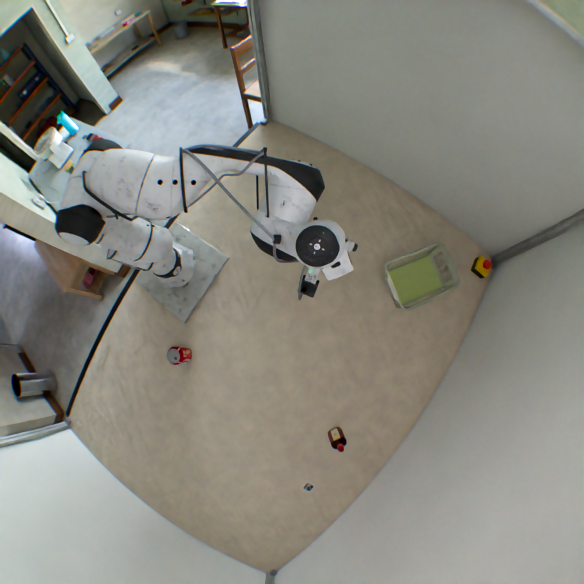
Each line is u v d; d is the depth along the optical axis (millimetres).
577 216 503
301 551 833
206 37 2417
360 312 1016
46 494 453
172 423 942
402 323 1008
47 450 660
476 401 685
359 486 898
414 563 381
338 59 655
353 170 1117
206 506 876
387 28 455
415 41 451
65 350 1745
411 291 1026
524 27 195
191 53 2340
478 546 282
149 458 910
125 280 1845
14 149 1250
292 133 1154
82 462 793
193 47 2372
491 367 713
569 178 453
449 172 839
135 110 2166
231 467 914
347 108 860
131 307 1020
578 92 222
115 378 968
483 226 945
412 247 1059
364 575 462
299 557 801
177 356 885
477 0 215
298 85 866
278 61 778
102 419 933
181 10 2181
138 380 969
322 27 549
